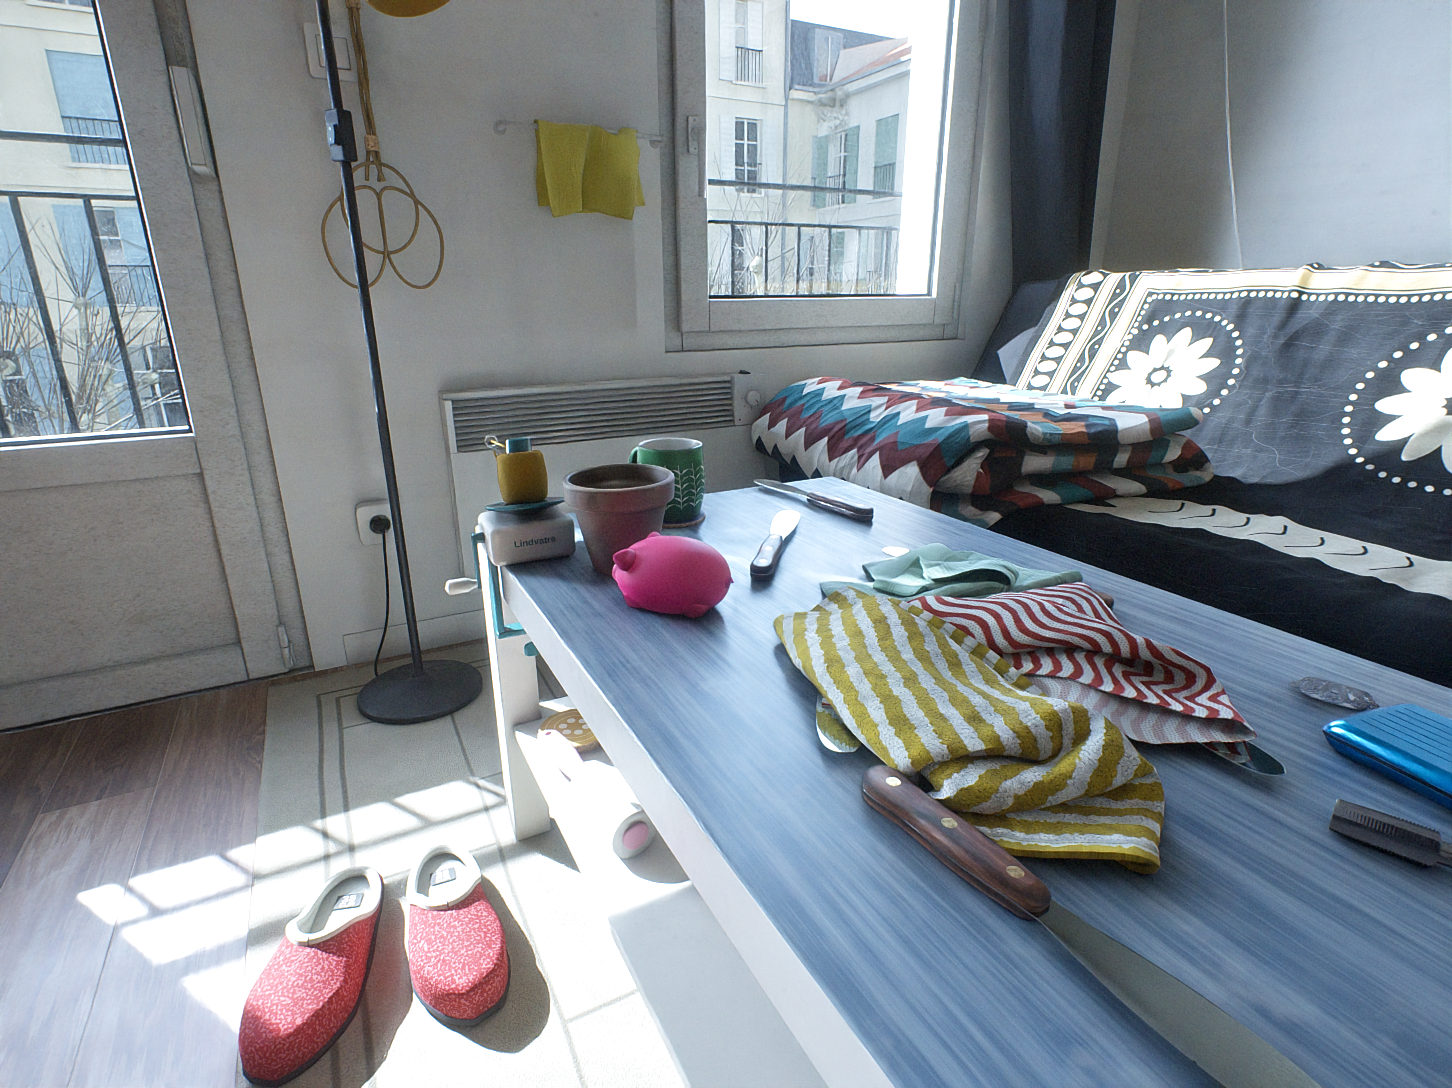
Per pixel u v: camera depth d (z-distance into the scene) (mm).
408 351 1455
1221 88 1929
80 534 1319
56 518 1298
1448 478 1160
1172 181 2070
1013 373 1911
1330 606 840
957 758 425
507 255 1491
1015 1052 288
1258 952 331
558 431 1563
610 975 842
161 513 1367
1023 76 1873
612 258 1590
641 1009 802
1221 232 1980
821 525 937
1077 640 539
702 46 1561
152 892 969
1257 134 1874
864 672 488
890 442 1253
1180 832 404
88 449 1272
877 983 317
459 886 948
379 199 1344
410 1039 771
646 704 533
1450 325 1229
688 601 654
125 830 1082
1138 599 708
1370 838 391
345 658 1557
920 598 617
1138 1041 292
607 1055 754
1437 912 352
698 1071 549
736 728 503
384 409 1265
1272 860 384
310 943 795
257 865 1008
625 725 509
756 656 602
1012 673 528
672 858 756
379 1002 812
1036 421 1270
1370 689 547
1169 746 480
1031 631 550
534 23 1404
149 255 1258
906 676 478
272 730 1319
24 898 961
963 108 1903
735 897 383
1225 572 937
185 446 1334
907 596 688
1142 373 1629
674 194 1641
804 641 561
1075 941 326
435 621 1615
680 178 1615
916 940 338
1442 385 1208
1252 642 621
